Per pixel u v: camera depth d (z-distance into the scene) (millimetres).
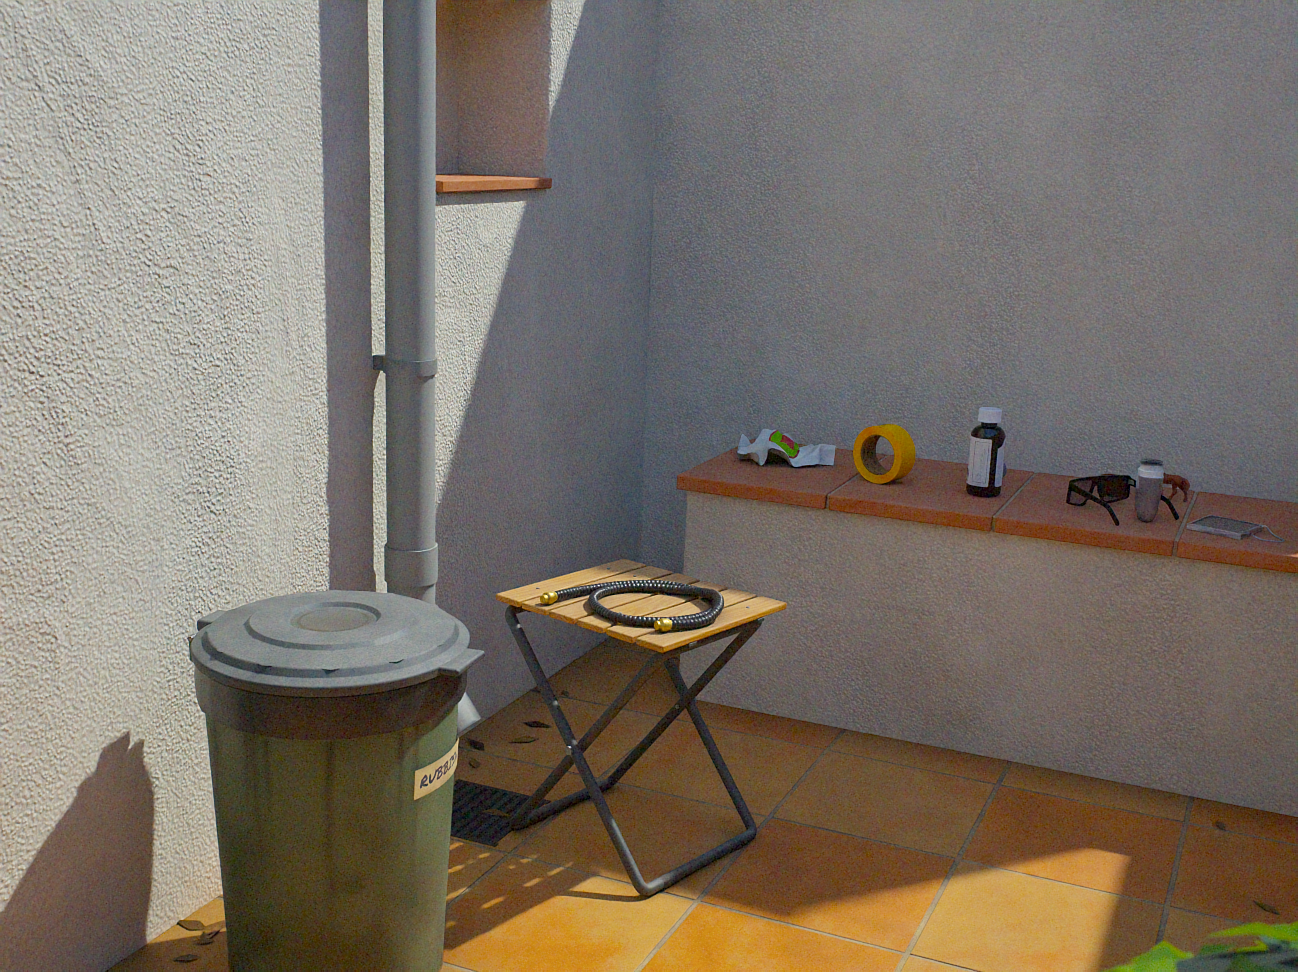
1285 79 2764
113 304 1875
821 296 3212
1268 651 2575
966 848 2455
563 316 3008
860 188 3130
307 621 1924
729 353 3327
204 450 2065
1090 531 2640
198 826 2159
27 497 1789
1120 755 2718
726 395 3351
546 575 3085
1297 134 2773
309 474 2294
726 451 3190
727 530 2953
